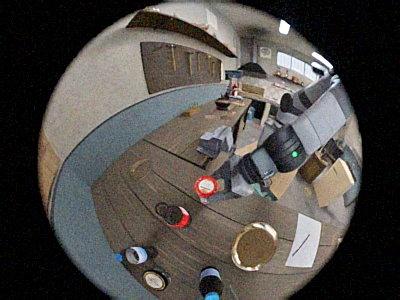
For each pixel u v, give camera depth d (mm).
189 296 85
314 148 73
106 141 441
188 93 936
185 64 644
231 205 326
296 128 92
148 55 336
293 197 975
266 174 146
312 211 684
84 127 257
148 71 435
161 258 195
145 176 437
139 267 149
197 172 442
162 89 632
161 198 358
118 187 389
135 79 411
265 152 146
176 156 549
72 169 224
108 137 446
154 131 759
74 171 241
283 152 111
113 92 335
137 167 477
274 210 281
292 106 244
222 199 223
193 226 282
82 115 214
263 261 151
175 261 192
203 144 530
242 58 1633
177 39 376
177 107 908
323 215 499
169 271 162
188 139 628
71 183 176
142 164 491
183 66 644
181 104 935
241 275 136
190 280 140
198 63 729
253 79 2011
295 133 99
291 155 102
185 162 489
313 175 915
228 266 172
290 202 938
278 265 117
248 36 805
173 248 226
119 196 354
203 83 1026
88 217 184
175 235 260
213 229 272
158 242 237
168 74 585
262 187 203
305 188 1006
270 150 139
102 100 297
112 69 224
